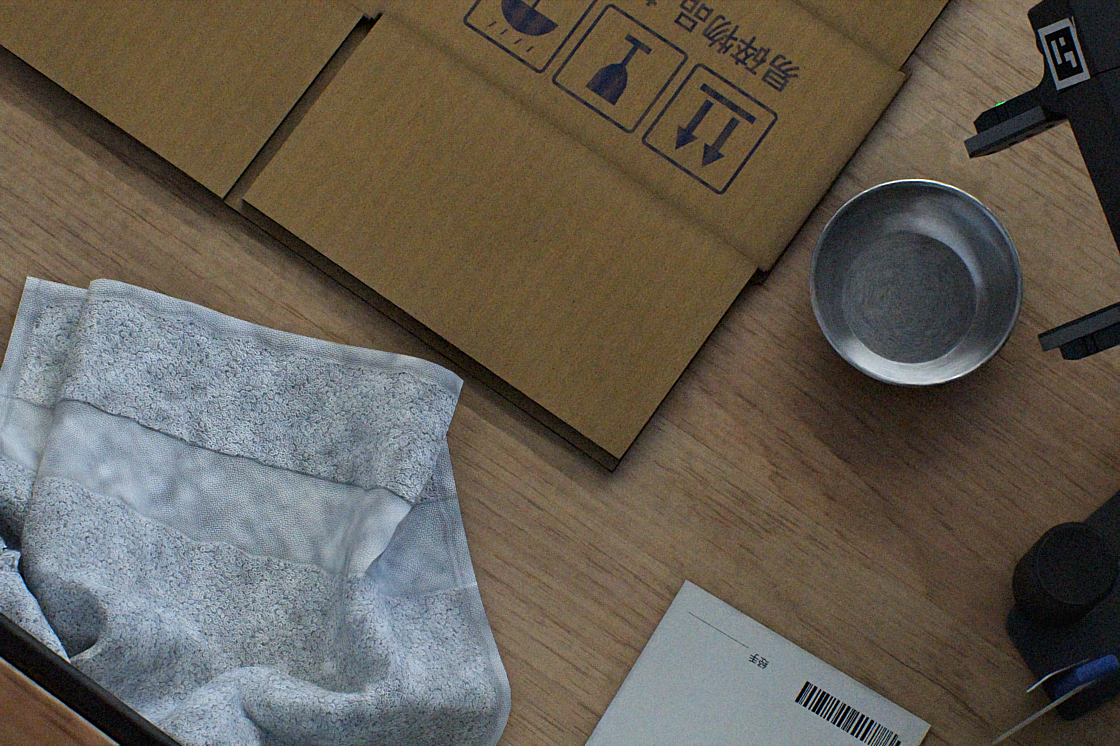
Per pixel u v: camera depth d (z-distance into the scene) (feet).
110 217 3.725
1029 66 3.767
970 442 3.661
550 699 3.594
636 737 3.582
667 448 3.660
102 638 3.475
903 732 3.580
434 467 3.546
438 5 3.756
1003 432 3.664
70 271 3.710
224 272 3.710
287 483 3.637
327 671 3.564
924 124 3.750
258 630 3.597
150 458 3.615
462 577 3.612
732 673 3.599
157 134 3.720
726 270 3.681
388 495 3.531
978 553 3.631
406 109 3.727
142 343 3.640
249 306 3.700
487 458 3.658
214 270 3.710
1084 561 3.453
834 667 3.601
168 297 3.659
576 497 3.647
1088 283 3.705
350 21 3.753
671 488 3.650
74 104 3.758
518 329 3.665
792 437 3.663
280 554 3.617
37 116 3.755
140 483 3.600
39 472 3.554
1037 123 3.452
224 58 3.742
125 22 3.753
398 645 3.509
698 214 3.697
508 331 3.664
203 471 3.638
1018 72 3.765
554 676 3.600
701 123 3.722
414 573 3.610
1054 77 3.153
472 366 3.670
